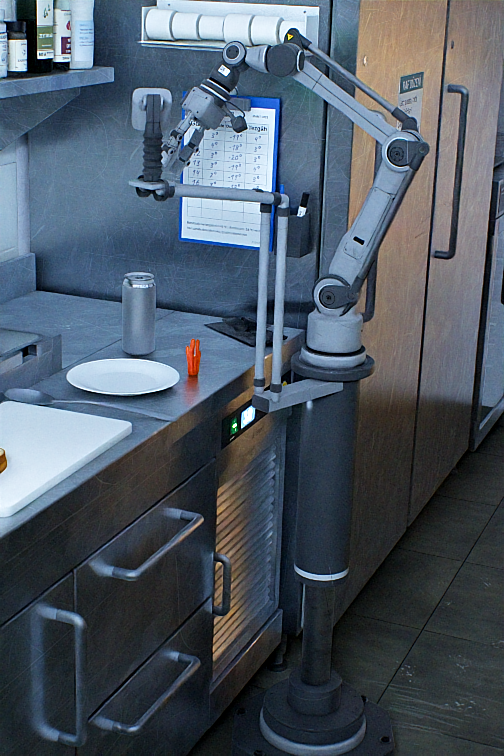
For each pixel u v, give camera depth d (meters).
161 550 2.229
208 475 2.483
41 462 1.997
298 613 3.070
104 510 2.101
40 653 1.970
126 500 2.171
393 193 2.444
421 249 3.353
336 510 2.651
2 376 2.300
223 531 2.686
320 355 2.544
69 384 2.409
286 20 2.669
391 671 3.202
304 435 2.629
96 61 2.869
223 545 2.681
